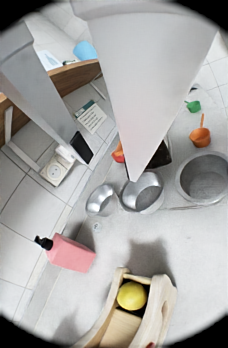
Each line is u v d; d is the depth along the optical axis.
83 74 0.445
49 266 0.344
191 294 0.126
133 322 0.090
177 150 0.403
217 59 0.456
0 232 0.276
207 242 0.175
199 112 0.441
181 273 0.168
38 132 0.439
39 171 0.424
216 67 0.506
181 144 0.407
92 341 0.068
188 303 0.116
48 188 0.439
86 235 0.428
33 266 0.318
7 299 0.194
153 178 0.359
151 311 0.089
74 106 0.588
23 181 0.374
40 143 0.441
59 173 0.452
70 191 0.503
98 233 0.397
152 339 0.064
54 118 0.055
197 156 0.264
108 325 0.097
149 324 0.075
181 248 0.204
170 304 0.115
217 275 0.120
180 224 0.243
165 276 0.120
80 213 0.493
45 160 0.448
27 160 0.388
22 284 0.261
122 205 0.337
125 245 0.300
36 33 0.415
